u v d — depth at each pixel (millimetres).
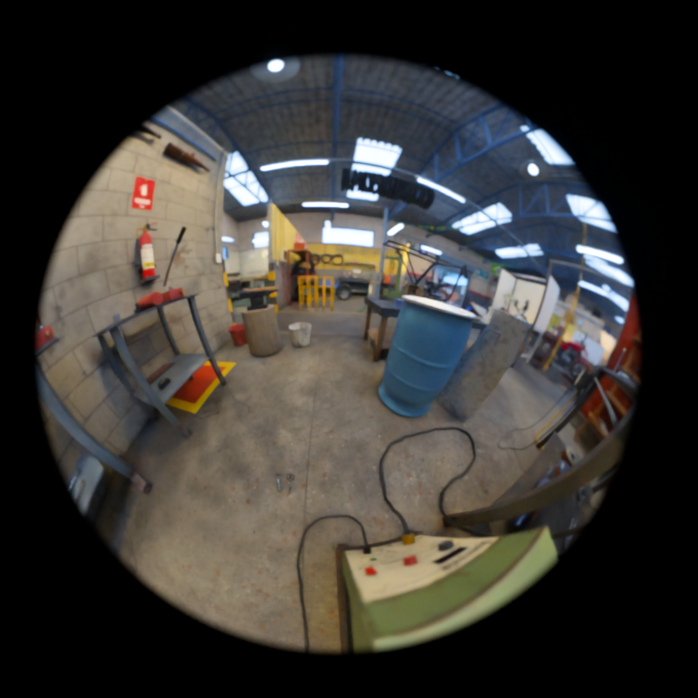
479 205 2065
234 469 486
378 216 4930
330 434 754
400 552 146
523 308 1312
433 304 638
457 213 3021
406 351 707
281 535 274
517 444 470
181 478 322
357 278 6159
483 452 532
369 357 1540
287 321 2541
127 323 350
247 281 6090
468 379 730
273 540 246
